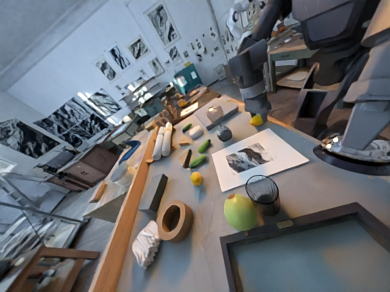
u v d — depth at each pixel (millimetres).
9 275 1044
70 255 1297
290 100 1790
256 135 469
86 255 1403
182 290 256
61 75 3869
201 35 3989
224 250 253
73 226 2024
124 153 1209
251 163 395
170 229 366
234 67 376
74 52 3624
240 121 599
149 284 294
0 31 2531
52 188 3698
